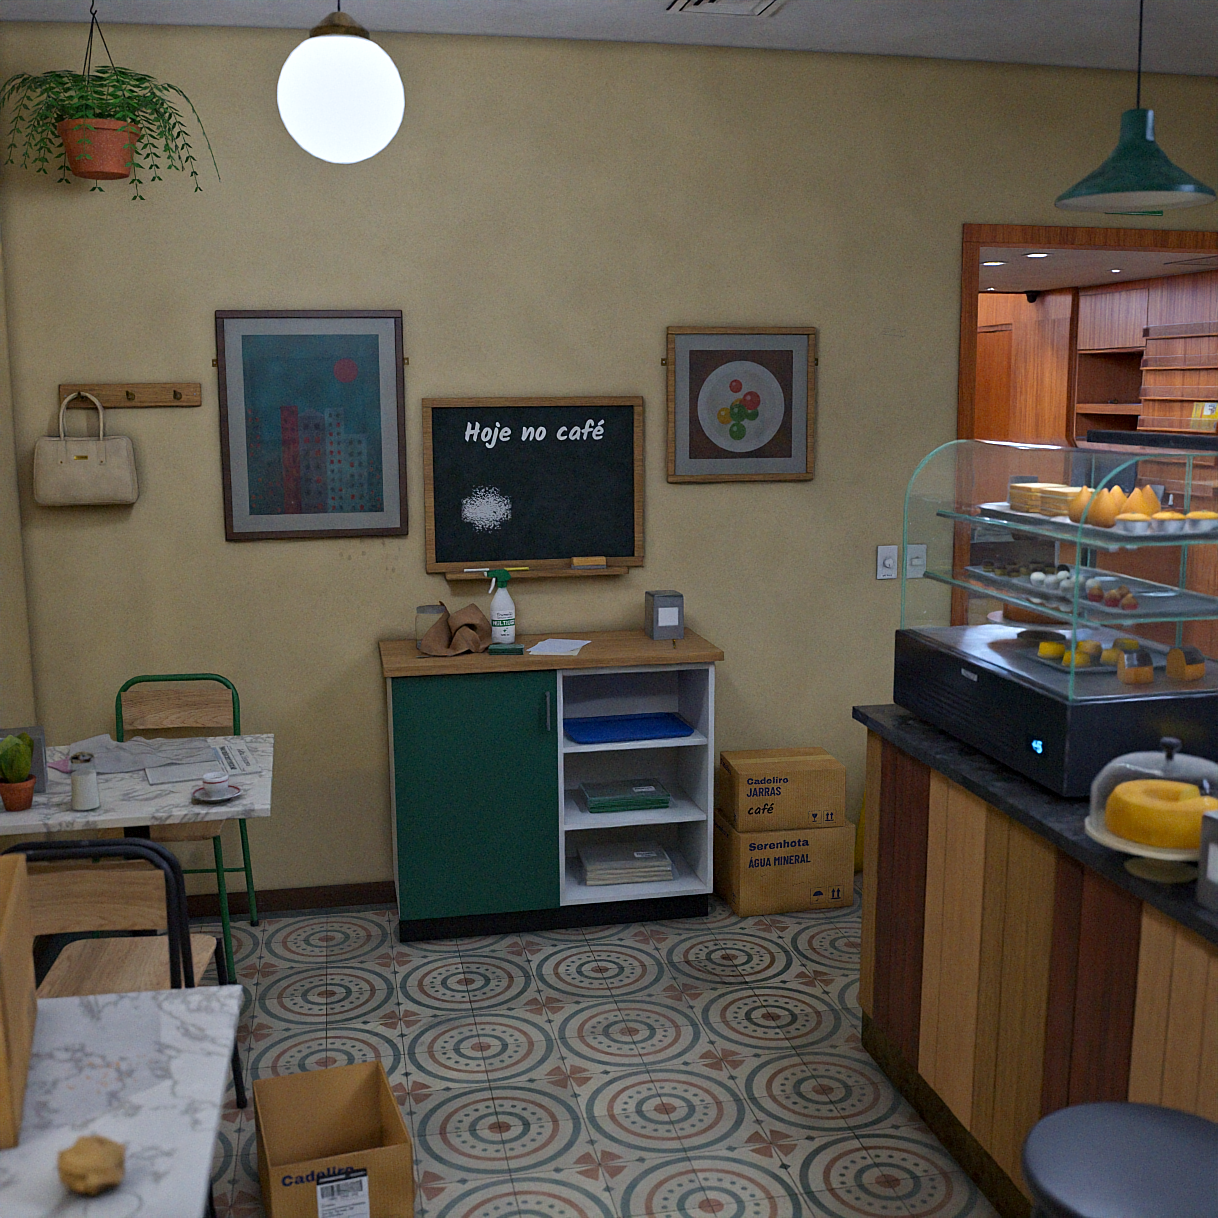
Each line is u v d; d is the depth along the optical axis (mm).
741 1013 3640
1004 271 7675
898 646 3207
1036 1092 2527
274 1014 3644
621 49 4170
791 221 4368
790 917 4304
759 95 4280
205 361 4068
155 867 2547
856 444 4536
